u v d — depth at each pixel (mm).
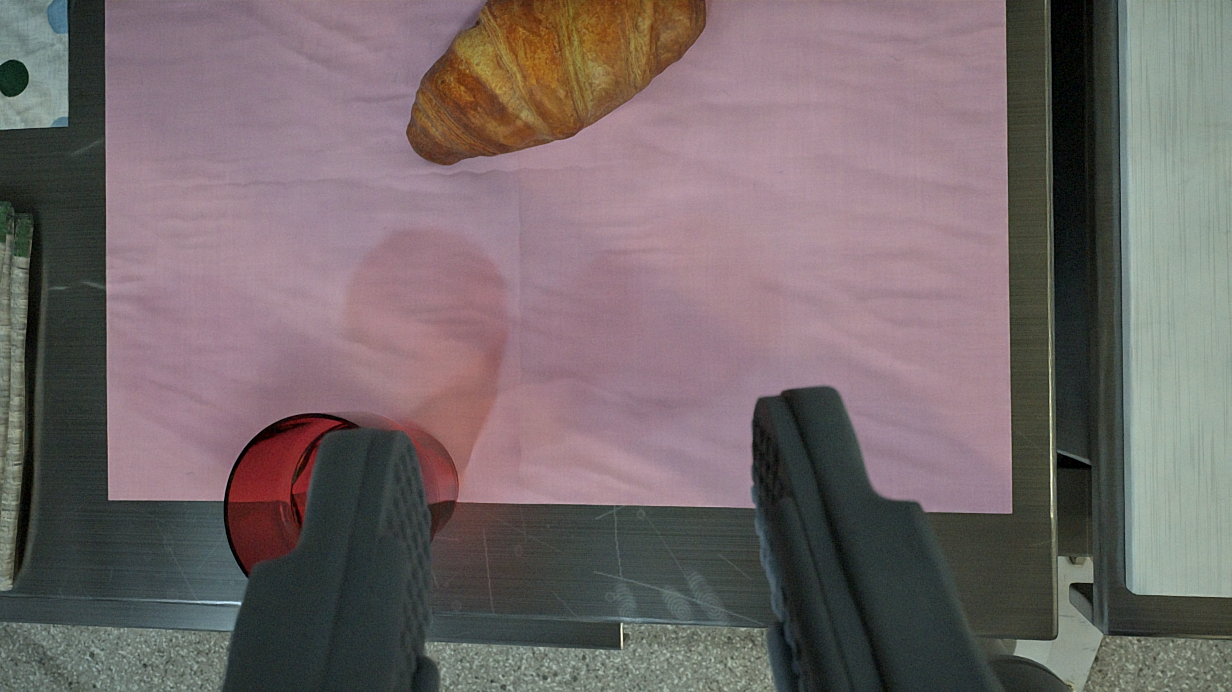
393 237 519
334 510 123
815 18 479
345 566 116
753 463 150
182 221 542
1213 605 457
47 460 559
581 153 500
